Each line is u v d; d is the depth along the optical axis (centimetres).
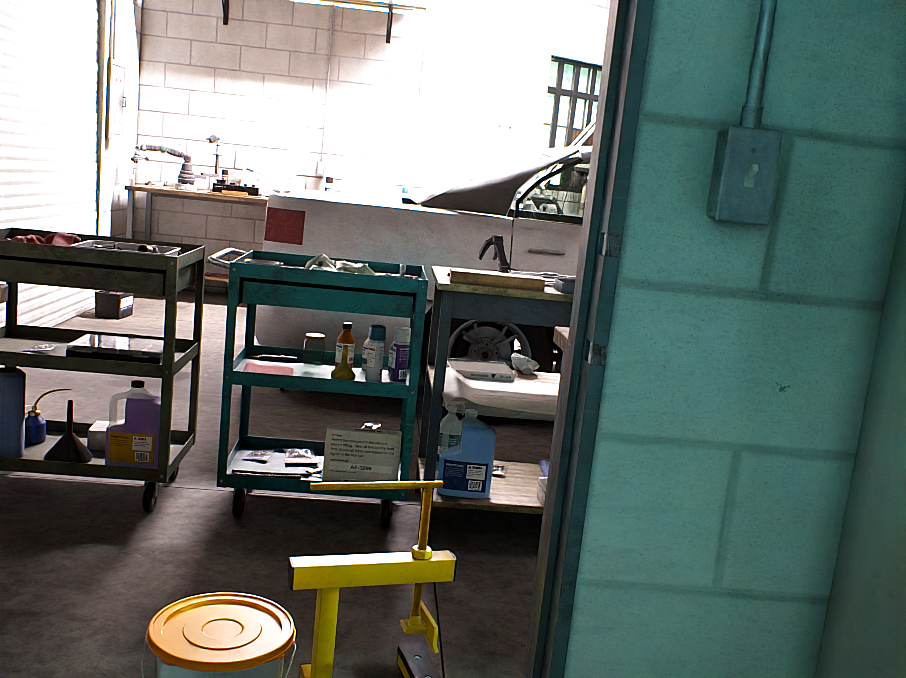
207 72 743.1
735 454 117.7
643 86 108.6
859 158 111.5
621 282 112.7
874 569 111.6
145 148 698.4
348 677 211.4
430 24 745.5
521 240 429.3
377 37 746.2
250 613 178.9
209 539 279.3
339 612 241.8
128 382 454.9
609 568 119.2
